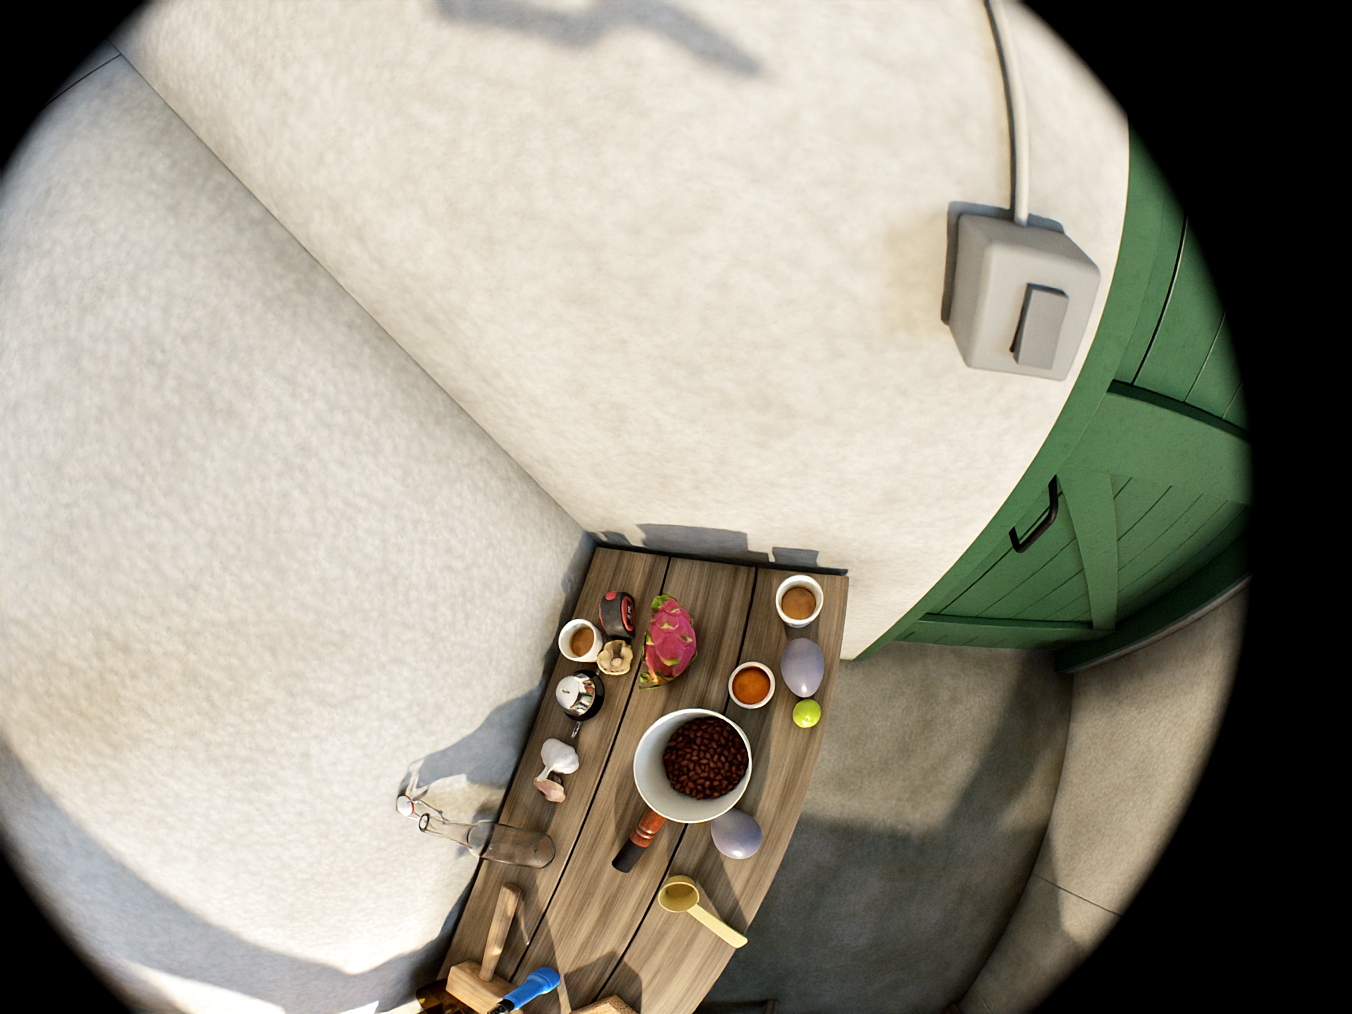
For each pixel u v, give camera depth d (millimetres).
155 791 127
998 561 397
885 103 62
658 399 318
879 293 154
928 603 475
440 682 432
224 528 227
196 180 125
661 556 628
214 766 189
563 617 649
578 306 253
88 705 95
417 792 391
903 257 127
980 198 71
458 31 79
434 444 411
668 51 82
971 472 222
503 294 261
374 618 357
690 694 494
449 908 407
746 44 67
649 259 201
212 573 217
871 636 715
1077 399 105
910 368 184
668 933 303
